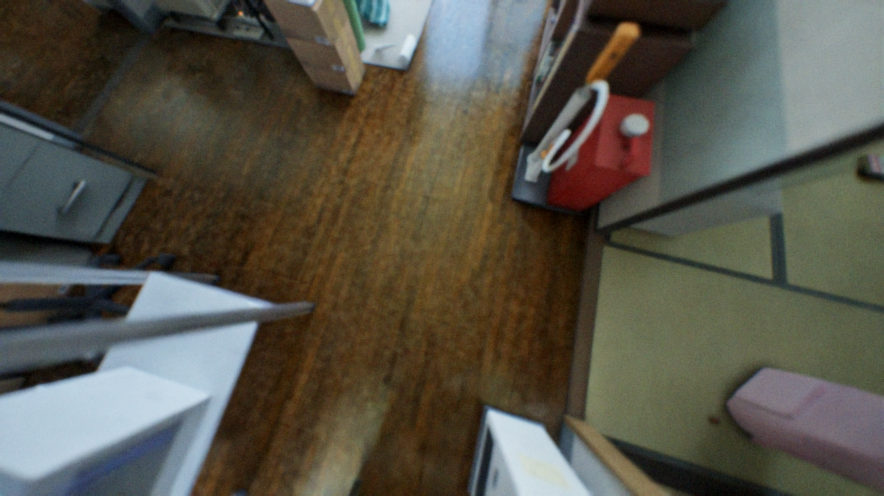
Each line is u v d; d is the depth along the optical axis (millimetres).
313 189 1033
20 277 503
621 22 603
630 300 875
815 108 393
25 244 833
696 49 667
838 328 828
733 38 566
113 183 960
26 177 769
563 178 853
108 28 1321
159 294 707
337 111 1128
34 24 1350
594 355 835
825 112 380
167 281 716
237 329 674
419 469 772
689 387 801
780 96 444
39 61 1278
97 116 1173
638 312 864
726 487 732
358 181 1034
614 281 893
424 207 994
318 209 1009
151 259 901
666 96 734
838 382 789
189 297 702
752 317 846
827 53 396
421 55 1193
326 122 1115
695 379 806
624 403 797
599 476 601
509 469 535
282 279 941
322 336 883
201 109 1160
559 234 945
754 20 528
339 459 787
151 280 719
